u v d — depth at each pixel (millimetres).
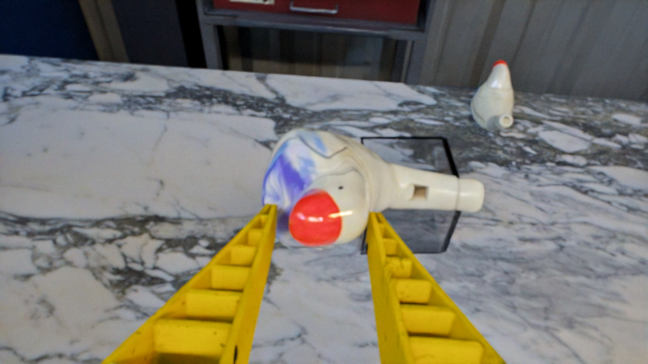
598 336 387
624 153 542
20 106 551
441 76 1557
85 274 405
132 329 373
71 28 1427
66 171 484
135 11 1091
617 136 563
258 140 529
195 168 496
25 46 1232
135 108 557
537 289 415
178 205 461
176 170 492
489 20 1423
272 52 1544
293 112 566
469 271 424
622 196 496
